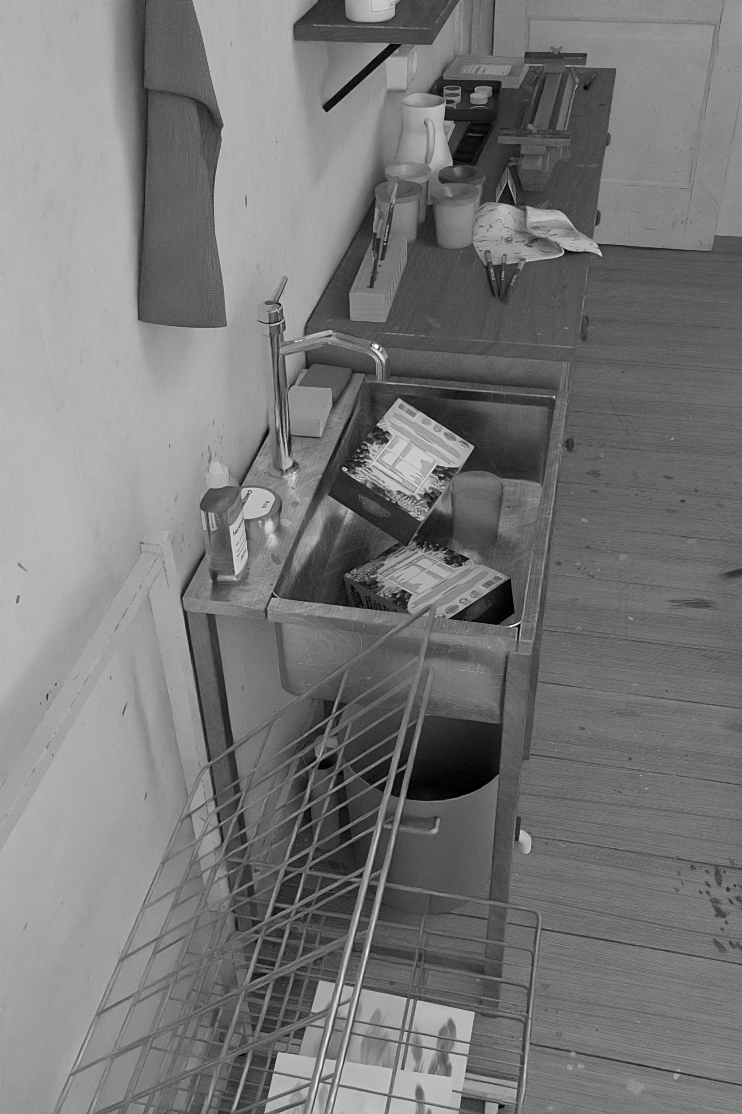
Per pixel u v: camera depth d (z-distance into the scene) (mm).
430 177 2141
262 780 1327
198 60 1102
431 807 1779
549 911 1993
